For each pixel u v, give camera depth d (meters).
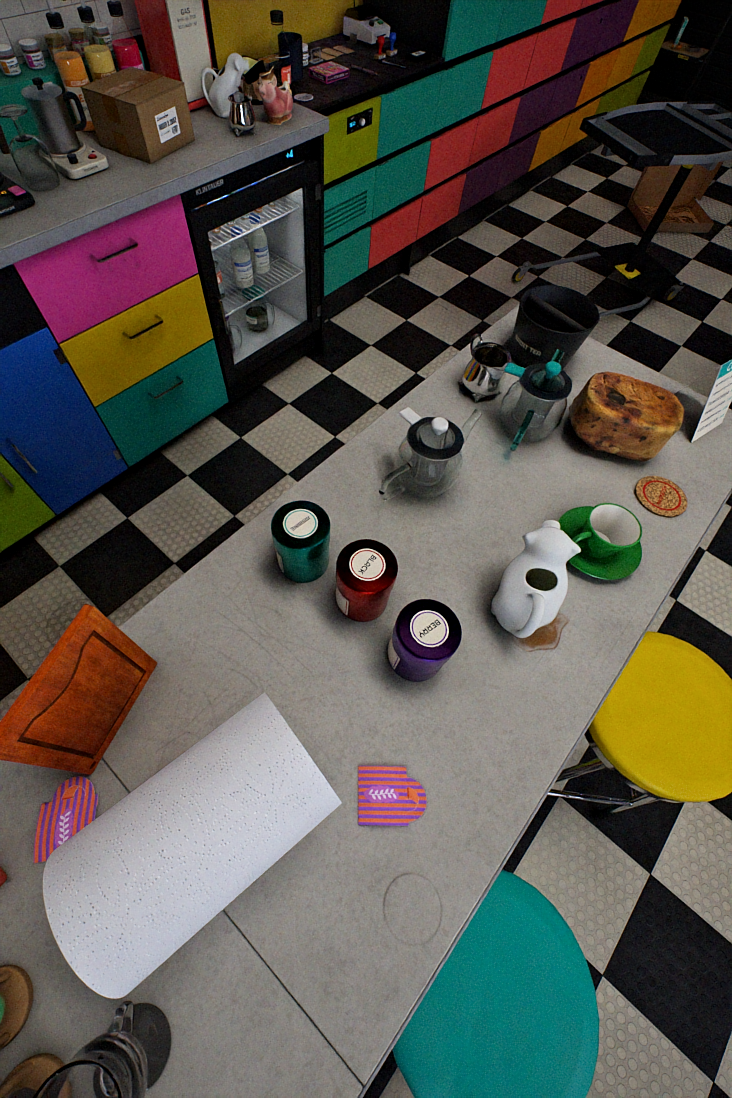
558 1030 0.671
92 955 0.339
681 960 1.238
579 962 0.715
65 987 0.481
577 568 0.726
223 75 1.433
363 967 0.497
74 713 0.498
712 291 2.764
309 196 1.717
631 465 0.856
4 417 1.379
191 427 2.076
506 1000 0.684
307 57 1.799
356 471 0.825
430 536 0.765
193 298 1.609
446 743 0.610
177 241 1.445
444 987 0.689
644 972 1.223
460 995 0.685
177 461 1.990
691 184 3.129
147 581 1.713
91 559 1.748
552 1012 0.681
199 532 1.823
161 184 1.295
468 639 0.681
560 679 0.657
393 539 0.759
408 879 0.537
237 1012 0.476
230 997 0.482
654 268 2.602
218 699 0.626
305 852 0.546
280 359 2.203
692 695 0.915
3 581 1.691
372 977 0.494
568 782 1.438
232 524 1.846
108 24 1.461
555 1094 0.640
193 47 1.421
